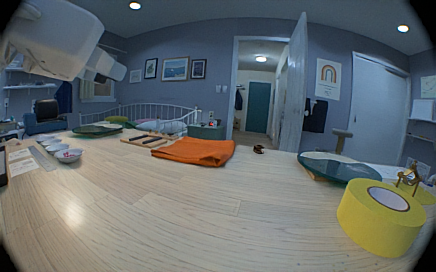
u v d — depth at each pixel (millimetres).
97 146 386
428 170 751
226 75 2194
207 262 109
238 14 1850
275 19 1782
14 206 79
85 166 251
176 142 499
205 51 2207
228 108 2285
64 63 71
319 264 95
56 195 142
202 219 169
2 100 670
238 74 5546
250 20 1897
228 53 2113
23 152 225
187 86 2410
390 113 1481
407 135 1319
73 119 1933
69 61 65
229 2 1563
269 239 138
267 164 372
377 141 1625
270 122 5546
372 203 112
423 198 124
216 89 2276
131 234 126
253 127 5777
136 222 146
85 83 1916
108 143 429
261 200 215
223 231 151
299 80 1341
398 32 794
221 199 215
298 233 142
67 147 286
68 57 59
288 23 1739
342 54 1583
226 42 2084
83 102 2069
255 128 5761
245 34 1973
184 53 2313
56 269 53
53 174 189
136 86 2727
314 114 1869
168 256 110
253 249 125
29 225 74
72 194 158
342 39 1521
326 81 1762
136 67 2651
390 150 1567
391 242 68
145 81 2640
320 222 156
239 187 254
